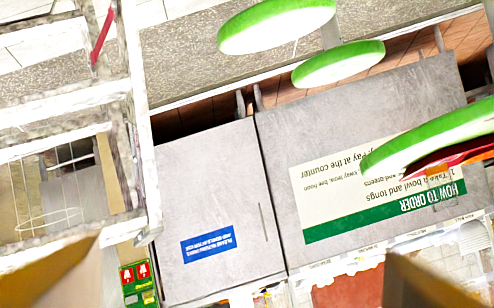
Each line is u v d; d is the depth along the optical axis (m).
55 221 5.237
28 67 3.967
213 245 5.356
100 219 2.102
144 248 5.164
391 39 5.511
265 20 2.288
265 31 2.397
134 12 2.066
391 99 5.435
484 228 5.305
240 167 5.428
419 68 5.456
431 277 0.133
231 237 5.357
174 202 5.419
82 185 5.486
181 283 5.331
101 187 5.476
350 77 6.192
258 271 5.311
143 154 2.084
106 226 2.078
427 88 5.431
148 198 2.091
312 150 5.415
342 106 5.449
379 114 5.424
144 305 5.095
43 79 4.191
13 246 2.049
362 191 5.350
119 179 2.341
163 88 4.984
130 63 2.068
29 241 2.058
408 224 5.297
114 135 2.325
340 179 5.372
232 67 5.006
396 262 0.140
